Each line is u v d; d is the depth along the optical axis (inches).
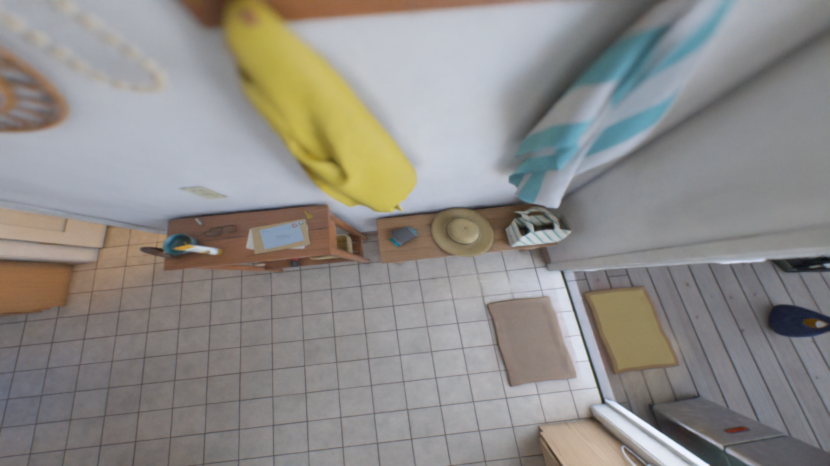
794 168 22.32
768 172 24.00
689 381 64.39
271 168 31.39
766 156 23.94
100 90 17.97
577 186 51.55
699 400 60.76
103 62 16.00
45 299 66.48
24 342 67.44
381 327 68.09
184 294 70.60
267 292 70.65
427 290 70.63
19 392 64.31
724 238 28.50
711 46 19.77
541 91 22.79
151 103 19.57
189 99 19.57
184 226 43.93
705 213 29.95
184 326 68.37
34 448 61.12
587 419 62.18
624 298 69.48
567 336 67.37
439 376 64.91
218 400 63.66
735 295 69.98
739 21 17.85
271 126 19.70
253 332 67.89
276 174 33.07
